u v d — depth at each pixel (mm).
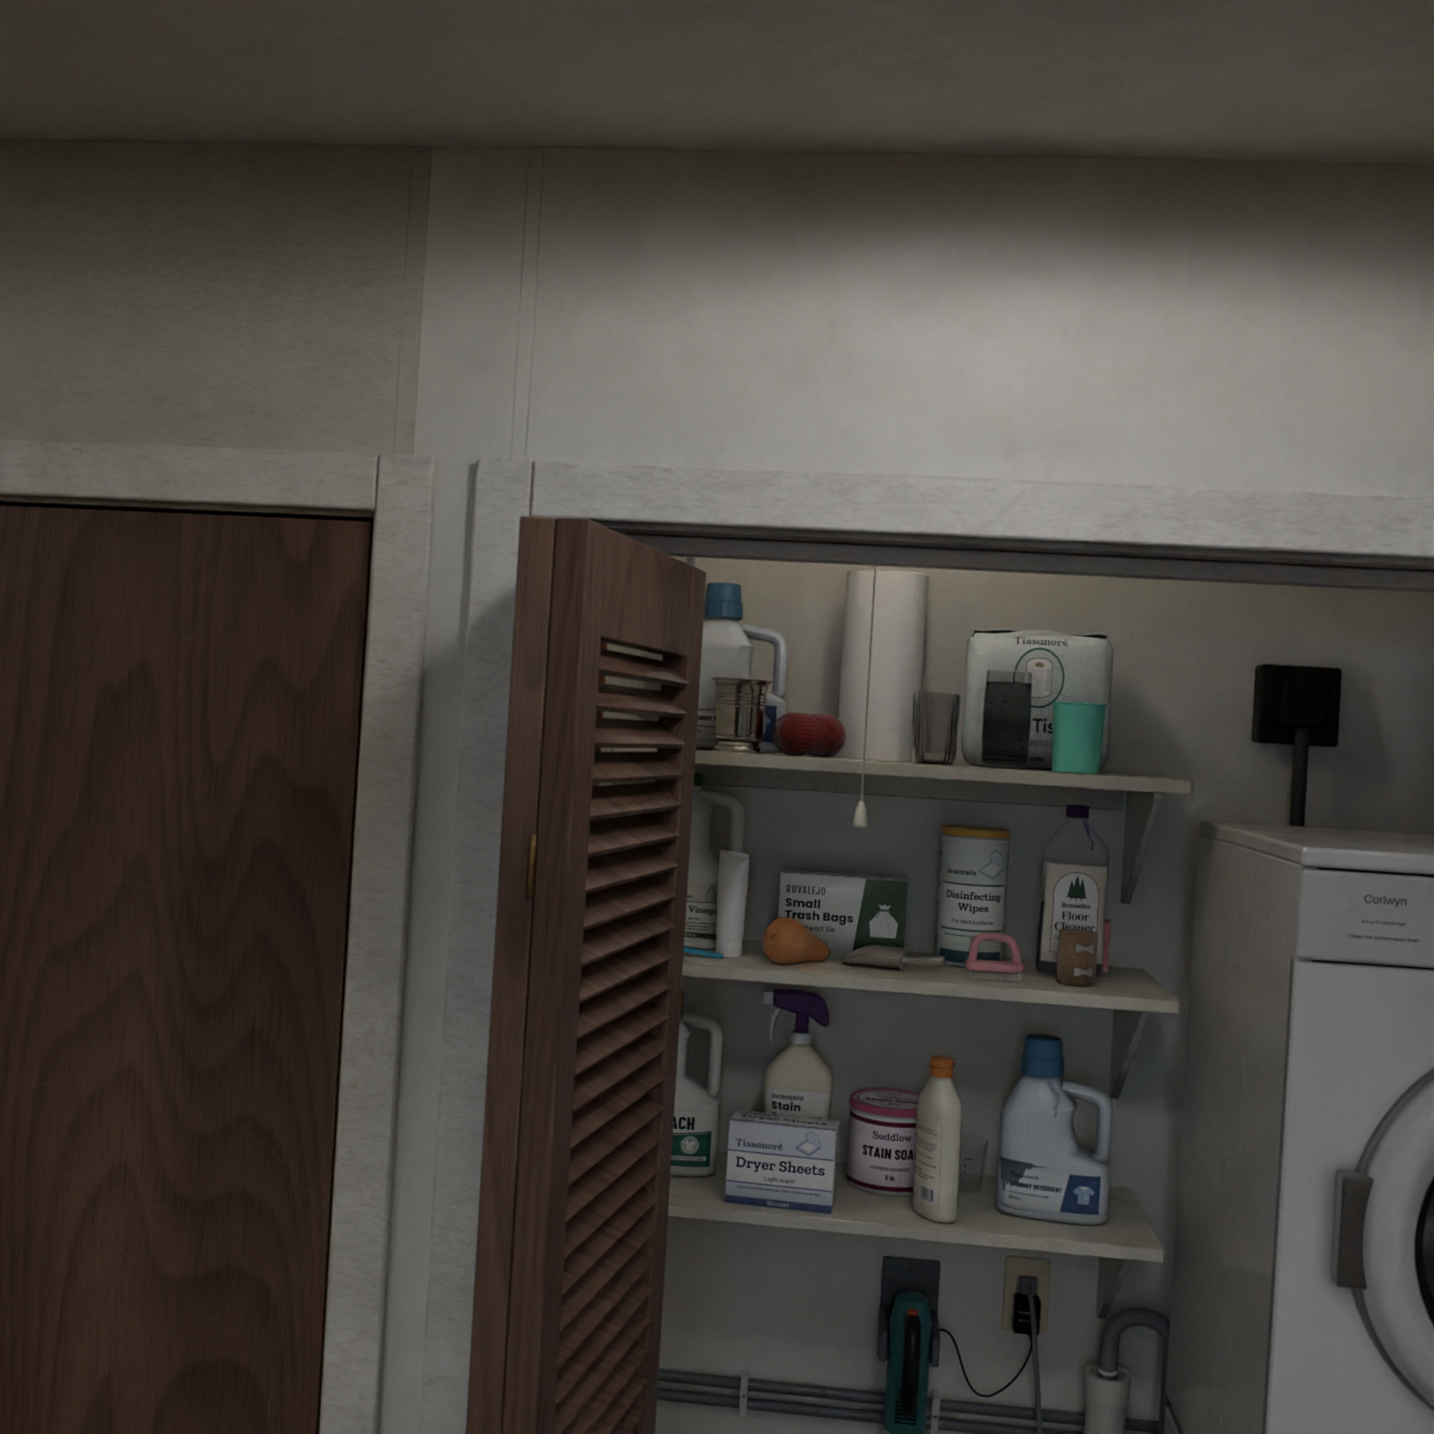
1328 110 1318
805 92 1348
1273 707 2304
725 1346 2427
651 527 1495
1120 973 2299
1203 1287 2006
